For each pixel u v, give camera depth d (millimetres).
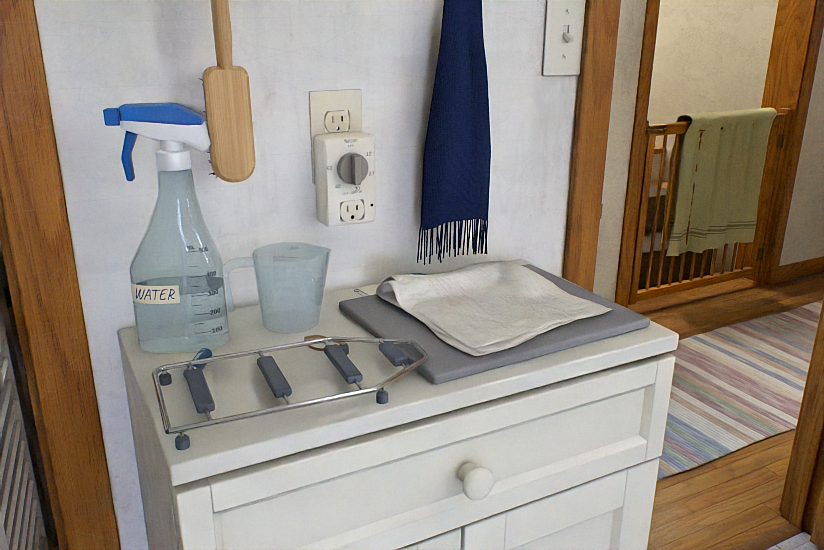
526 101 1055
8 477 777
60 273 817
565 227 1162
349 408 694
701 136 3117
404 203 1012
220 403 701
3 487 762
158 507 751
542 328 824
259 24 849
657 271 3520
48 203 789
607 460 866
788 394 2562
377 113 952
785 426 2365
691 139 3049
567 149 1116
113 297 867
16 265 794
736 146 3196
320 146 892
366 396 715
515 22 1006
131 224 851
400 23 929
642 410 879
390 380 708
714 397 2540
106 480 916
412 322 854
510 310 875
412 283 900
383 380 746
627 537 934
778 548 1836
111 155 818
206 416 645
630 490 907
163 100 826
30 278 804
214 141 801
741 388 2602
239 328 865
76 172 807
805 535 1882
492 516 808
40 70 748
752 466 2165
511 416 769
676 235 3188
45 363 839
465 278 946
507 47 1013
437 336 818
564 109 1090
